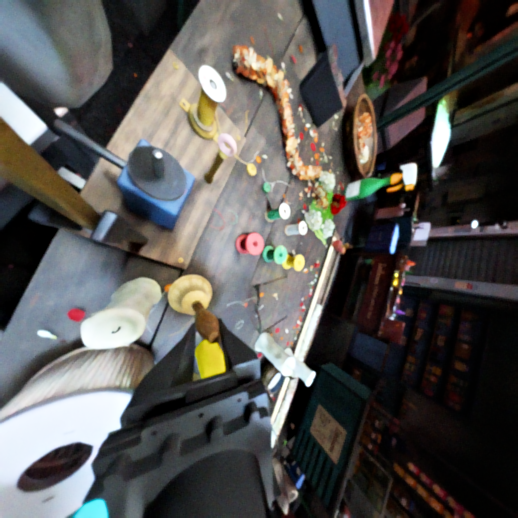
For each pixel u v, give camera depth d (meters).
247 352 0.095
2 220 0.140
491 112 2.726
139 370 0.180
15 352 0.142
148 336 0.221
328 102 0.342
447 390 2.423
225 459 0.056
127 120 0.158
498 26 3.473
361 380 3.525
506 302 1.905
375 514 2.588
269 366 0.384
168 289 0.228
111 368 0.157
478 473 2.033
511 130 3.577
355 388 1.976
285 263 0.396
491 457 2.006
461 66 2.781
